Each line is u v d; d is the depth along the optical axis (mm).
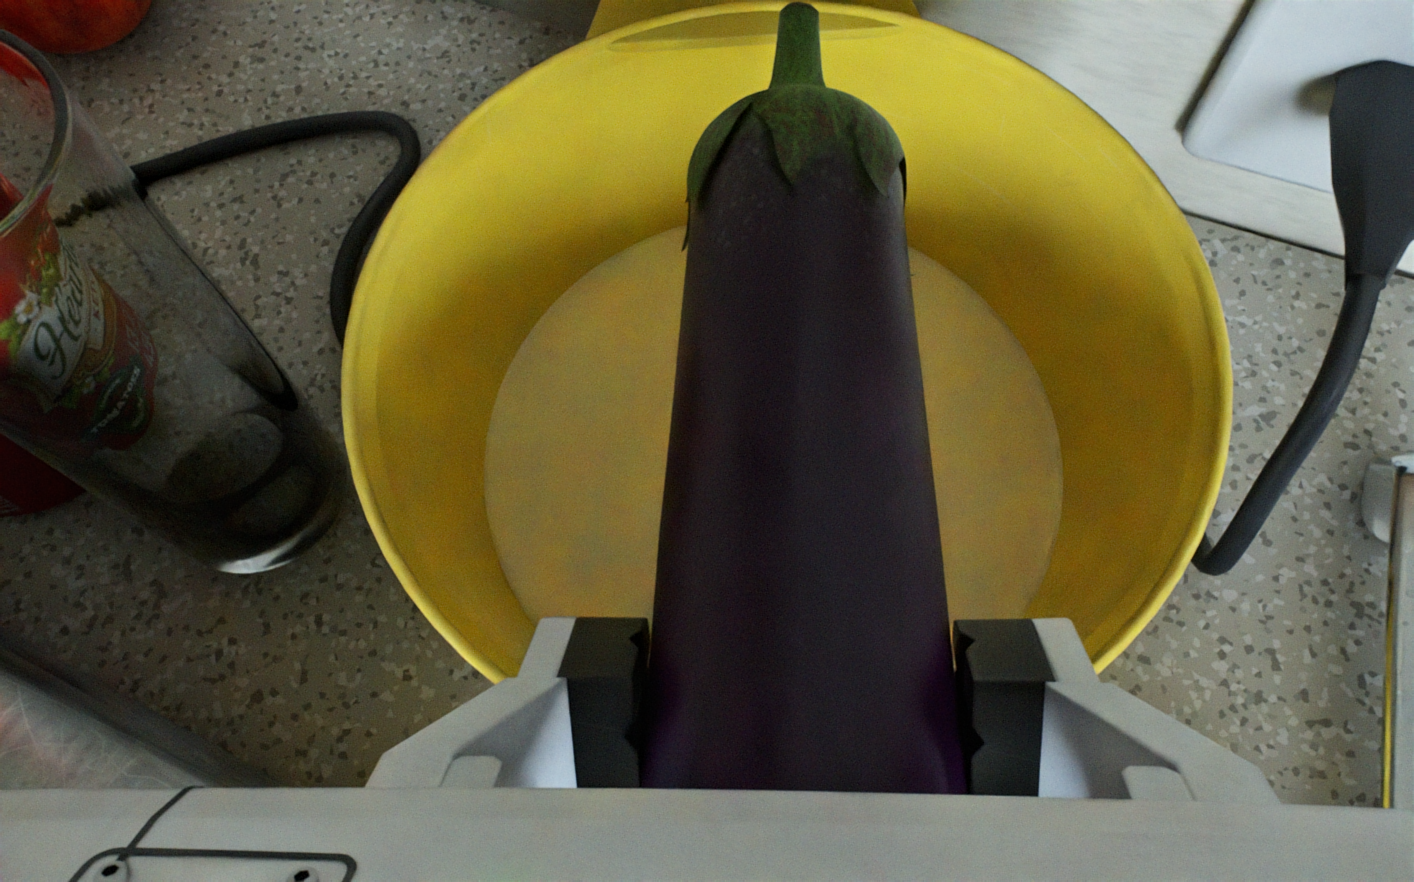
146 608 332
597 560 279
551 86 265
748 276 152
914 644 140
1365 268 271
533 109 265
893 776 133
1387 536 324
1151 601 204
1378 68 290
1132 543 229
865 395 146
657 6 270
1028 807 103
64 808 109
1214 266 365
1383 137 282
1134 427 251
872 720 134
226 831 104
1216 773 117
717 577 141
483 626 221
